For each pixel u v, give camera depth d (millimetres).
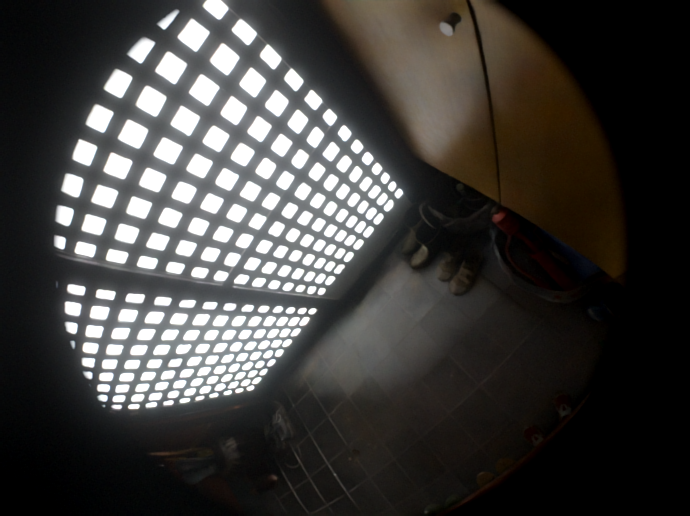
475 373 1097
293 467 1474
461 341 1166
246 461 1373
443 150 733
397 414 1236
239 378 1389
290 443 1533
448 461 1045
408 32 376
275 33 508
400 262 1437
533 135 389
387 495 1136
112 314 690
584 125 281
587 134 289
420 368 1237
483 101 409
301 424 1526
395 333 1353
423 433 1143
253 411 1677
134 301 724
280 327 1315
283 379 1687
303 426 1515
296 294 1174
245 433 1504
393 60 484
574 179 398
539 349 980
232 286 900
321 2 438
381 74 572
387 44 445
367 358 1405
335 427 1399
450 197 1367
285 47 540
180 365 1018
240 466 1331
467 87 406
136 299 727
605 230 436
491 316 1122
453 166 789
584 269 789
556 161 399
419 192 1273
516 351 1029
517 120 388
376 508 1138
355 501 1209
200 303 891
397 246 1474
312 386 1555
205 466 1324
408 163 1075
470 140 567
